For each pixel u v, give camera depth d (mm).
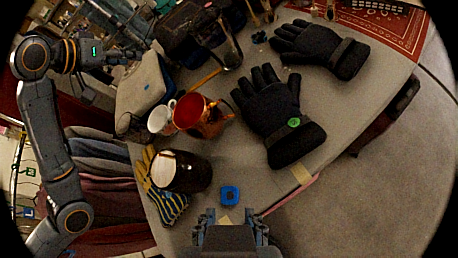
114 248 493
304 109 307
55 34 666
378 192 682
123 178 581
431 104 614
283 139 279
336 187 805
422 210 501
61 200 210
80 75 224
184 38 407
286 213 882
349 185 774
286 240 826
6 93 372
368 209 680
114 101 689
